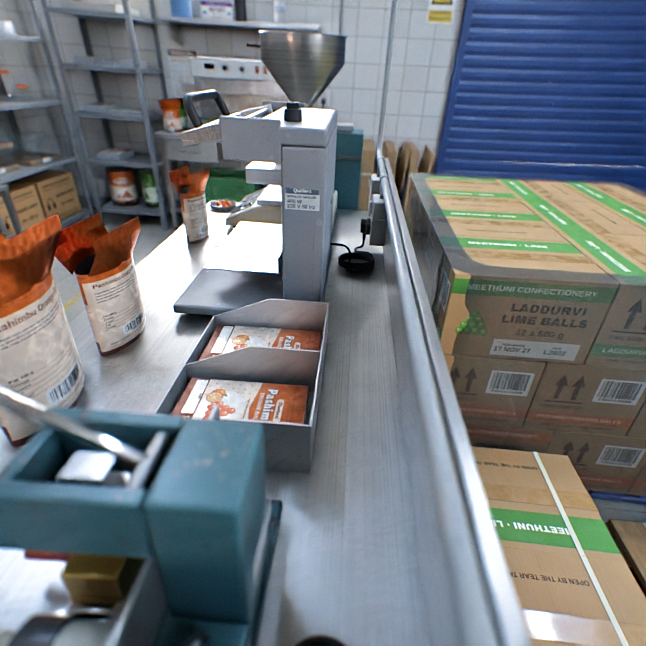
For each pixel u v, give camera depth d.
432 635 0.411
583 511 1.087
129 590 0.384
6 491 0.305
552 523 1.053
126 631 0.301
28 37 2.976
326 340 0.835
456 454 0.370
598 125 3.534
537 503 1.097
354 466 0.601
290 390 0.686
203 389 0.679
